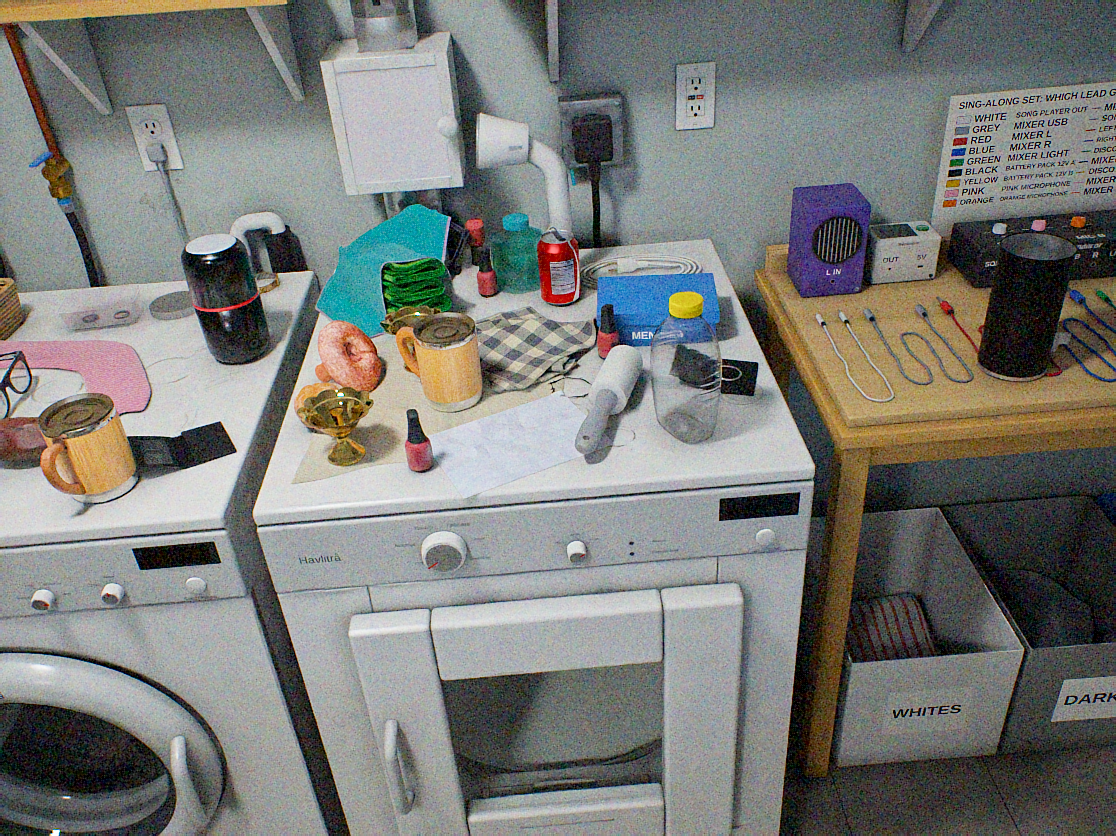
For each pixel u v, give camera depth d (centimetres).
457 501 117.4
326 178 178.0
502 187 180.7
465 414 131.7
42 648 128.3
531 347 142.5
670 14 165.6
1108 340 156.8
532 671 128.8
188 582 121.3
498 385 135.2
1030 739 193.7
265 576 131.5
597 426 121.2
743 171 181.6
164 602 123.5
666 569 125.6
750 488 118.7
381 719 132.3
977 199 181.2
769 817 156.6
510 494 117.2
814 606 201.9
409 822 145.3
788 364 194.2
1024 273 139.2
